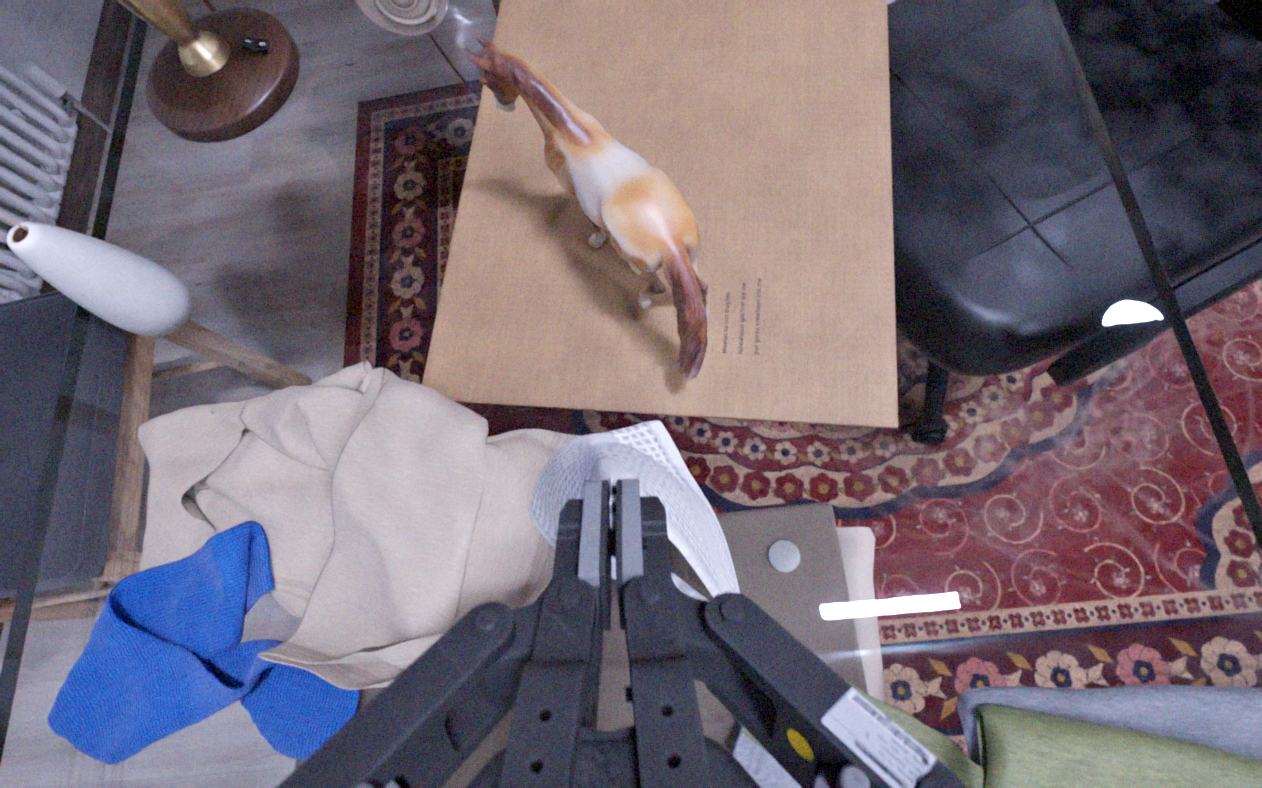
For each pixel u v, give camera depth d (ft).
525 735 0.362
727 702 0.462
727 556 1.218
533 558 1.411
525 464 1.475
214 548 1.416
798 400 1.436
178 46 1.849
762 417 1.435
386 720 0.390
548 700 0.380
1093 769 1.073
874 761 0.357
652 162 1.685
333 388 1.507
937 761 0.356
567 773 0.344
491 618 0.445
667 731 0.361
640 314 1.554
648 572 0.500
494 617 0.445
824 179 1.600
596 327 1.559
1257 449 3.535
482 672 0.427
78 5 5.458
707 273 1.563
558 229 1.661
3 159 4.321
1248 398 3.622
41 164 4.951
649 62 1.789
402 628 1.335
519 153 1.753
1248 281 1.596
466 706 0.462
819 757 0.386
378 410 1.477
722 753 0.372
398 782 0.407
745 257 1.563
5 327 2.970
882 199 1.561
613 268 1.603
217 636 1.395
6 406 2.849
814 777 0.400
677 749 0.352
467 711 0.459
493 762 0.373
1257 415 3.588
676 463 1.424
